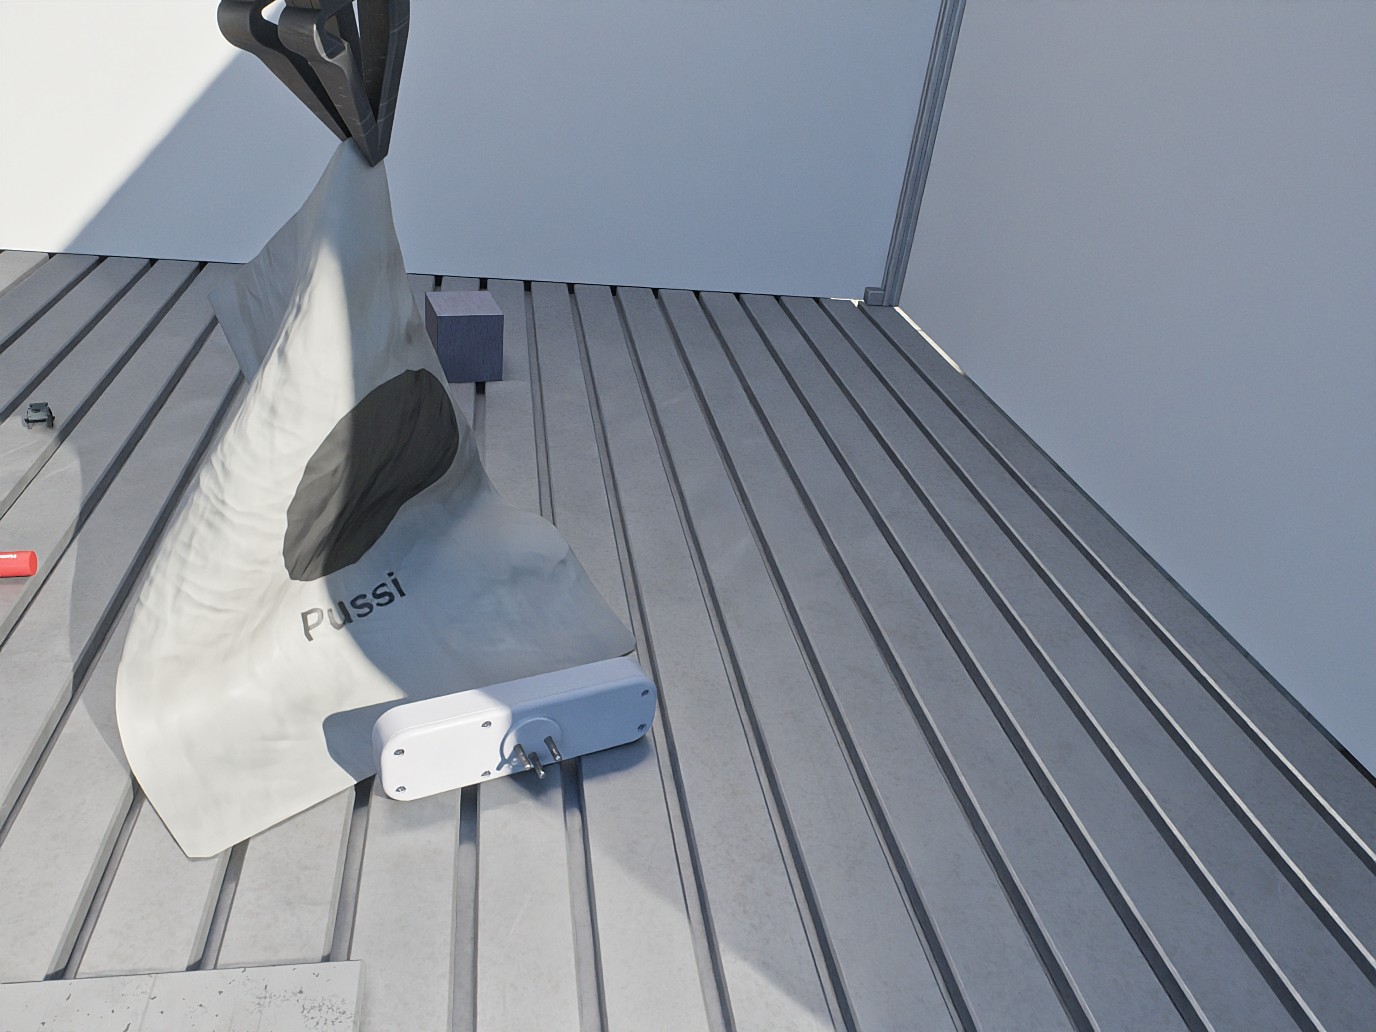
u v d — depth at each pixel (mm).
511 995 395
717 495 767
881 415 936
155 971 387
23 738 481
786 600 670
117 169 1038
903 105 1130
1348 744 583
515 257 1148
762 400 935
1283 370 635
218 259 1098
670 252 1173
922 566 710
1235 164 678
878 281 1232
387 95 421
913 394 990
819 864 468
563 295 1132
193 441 749
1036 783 532
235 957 396
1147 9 772
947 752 546
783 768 520
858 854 476
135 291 998
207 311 973
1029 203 936
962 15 1073
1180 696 612
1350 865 505
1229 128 684
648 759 515
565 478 763
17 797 463
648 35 1053
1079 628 664
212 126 1031
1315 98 613
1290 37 633
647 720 520
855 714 564
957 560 722
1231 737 583
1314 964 450
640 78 1073
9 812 455
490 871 444
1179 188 733
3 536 620
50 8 959
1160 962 447
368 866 440
